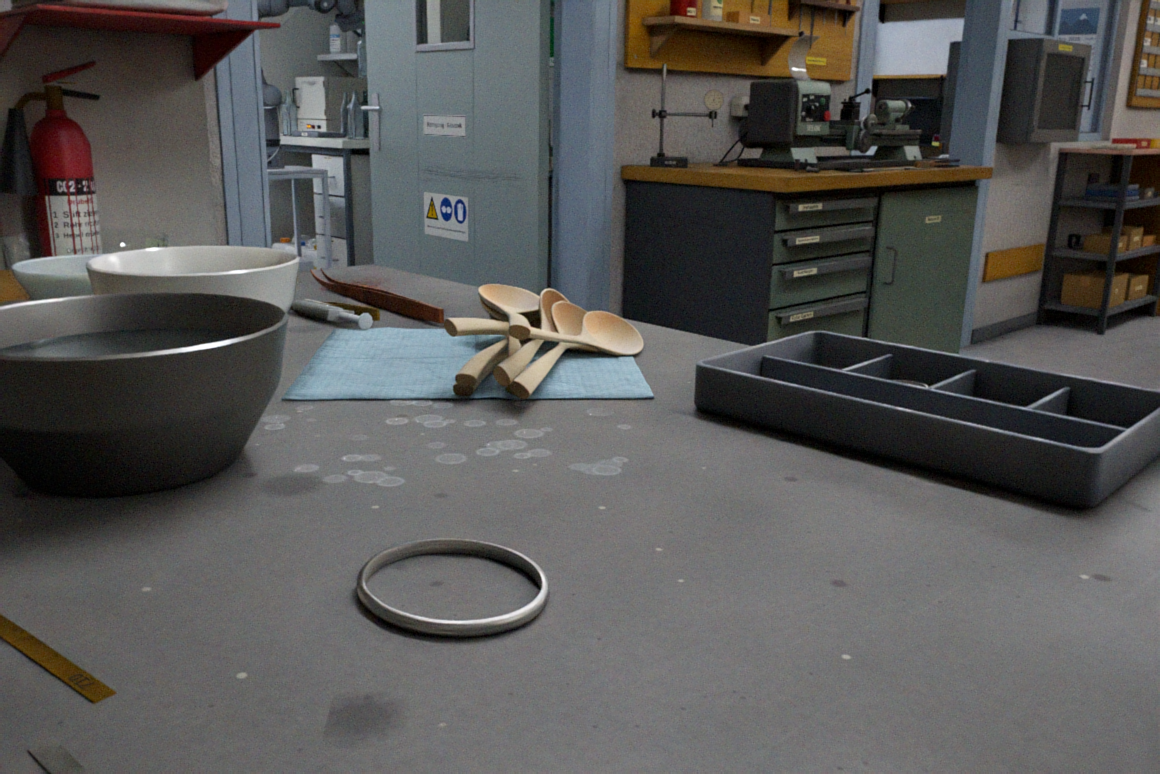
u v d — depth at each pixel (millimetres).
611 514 392
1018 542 373
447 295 848
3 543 356
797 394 483
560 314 660
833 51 3605
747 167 3033
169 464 398
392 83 3577
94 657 284
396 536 368
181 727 253
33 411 367
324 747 246
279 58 5674
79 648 288
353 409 522
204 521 378
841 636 303
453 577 336
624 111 2985
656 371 611
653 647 295
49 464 384
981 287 4863
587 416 518
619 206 3052
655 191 2946
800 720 260
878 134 3146
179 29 1934
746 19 3111
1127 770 243
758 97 3000
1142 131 5904
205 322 485
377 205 3791
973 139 4594
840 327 3021
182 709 260
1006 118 4642
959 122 4642
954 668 286
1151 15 5558
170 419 382
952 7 6643
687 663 286
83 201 1893
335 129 5600
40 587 324
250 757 242
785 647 296
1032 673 285
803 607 320
